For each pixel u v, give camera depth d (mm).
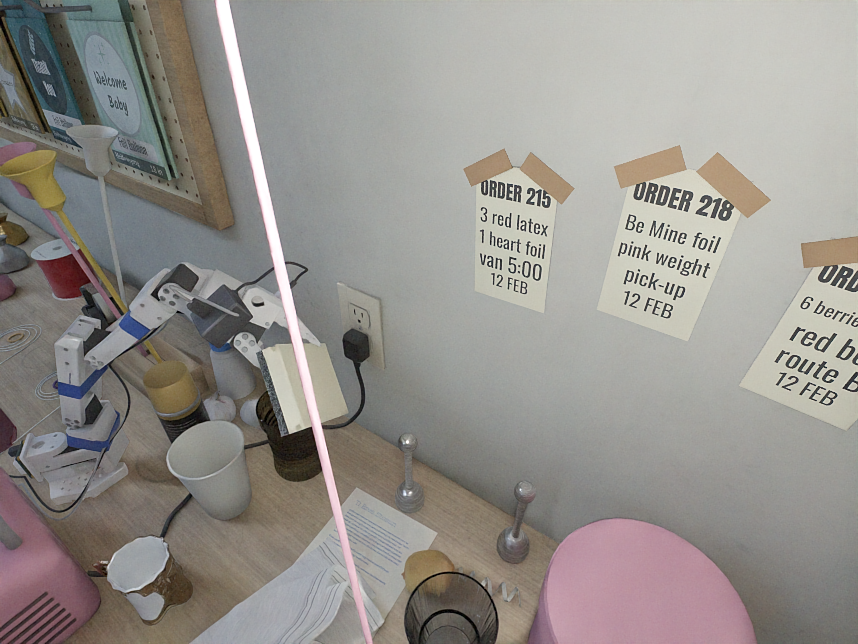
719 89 282
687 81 289
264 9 459
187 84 561
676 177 317
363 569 546
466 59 366
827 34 241
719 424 392
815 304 304
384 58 408
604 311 401
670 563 409
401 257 519
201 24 522
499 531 585
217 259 778
